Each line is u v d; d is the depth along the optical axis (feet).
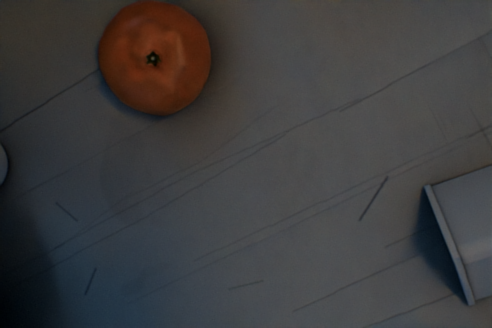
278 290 1.241
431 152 1.159
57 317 1.364
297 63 1.213
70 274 1.352
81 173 1.335
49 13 1.337
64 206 1.348
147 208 1.302
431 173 1.161
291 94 1.218
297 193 1.224
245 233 1.253
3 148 1.369
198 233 1.277
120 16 1.143
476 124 1.138
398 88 1.169
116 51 1.127
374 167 1.186
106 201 1.324
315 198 1.215
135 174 1.305
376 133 1.182
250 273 1.254
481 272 1.060
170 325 1.301
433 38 1.150
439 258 1.164
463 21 1.136
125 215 1.315
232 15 1.240
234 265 1.261
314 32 1.202
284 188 1.230
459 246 1.028
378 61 1.175
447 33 1.144
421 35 1.155
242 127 1.245
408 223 1.175
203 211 1.272
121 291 1.324
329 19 1.194
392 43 1.168
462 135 1.145
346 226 1.203
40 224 1.365
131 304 1.320
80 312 1.350
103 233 1.329
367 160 1.188
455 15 1.139
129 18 1.126
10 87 1.368
